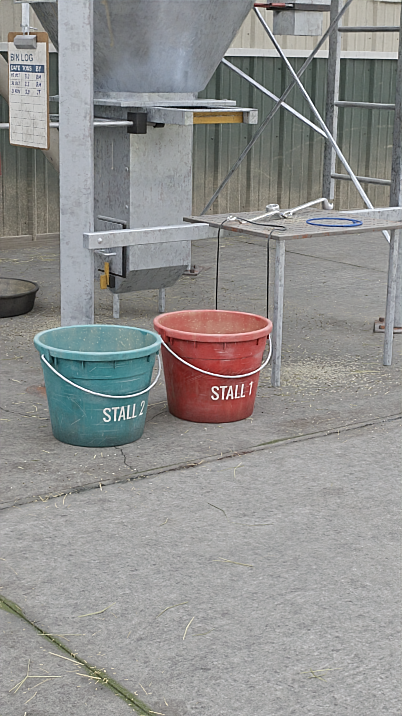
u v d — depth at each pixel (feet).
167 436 9.973
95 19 12.664
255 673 6.178
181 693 5.970
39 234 19.499
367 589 7.181
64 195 11.078
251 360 10.276
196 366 10.164
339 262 18.596
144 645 6.446
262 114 21.793
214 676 6.140
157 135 13.644
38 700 5.879
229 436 10.006
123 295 15.728
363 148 23.492
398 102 15.528
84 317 11.334
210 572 7.372
